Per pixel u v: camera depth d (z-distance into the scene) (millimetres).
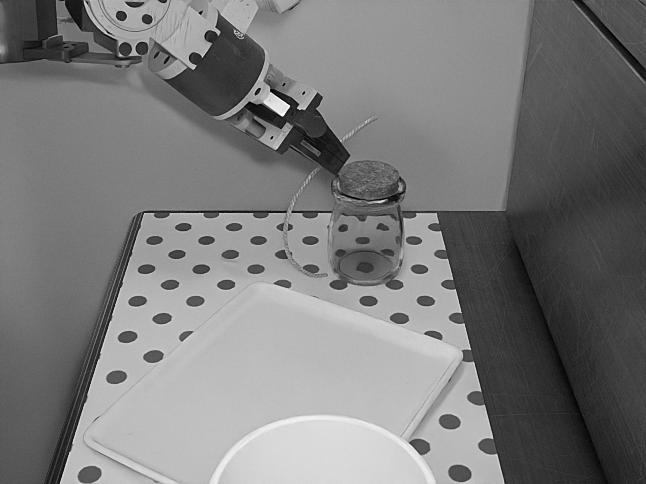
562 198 574
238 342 596
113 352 597
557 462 518
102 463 510
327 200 878
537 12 635
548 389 574
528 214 663
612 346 480
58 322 953
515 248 722
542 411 556
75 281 925
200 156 850
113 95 815
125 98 816
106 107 821
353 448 374
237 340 598
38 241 898
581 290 534
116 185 865
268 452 369
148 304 645
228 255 703
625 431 459
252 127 559
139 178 861
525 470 513
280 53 796
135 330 618
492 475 506
